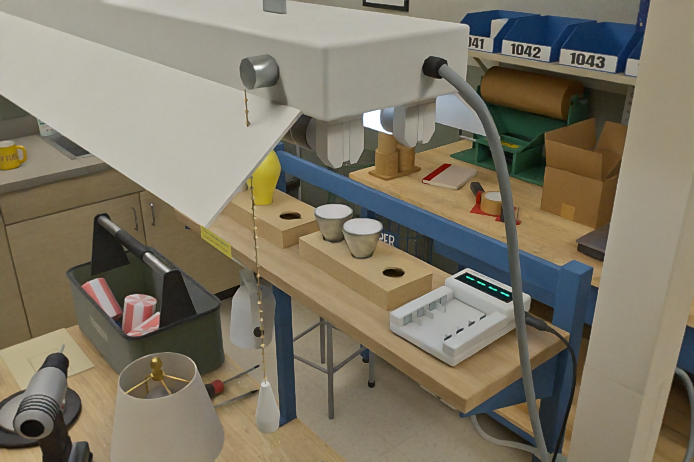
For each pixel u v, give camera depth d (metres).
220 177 0.354
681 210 0.500
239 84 0.397
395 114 0.403
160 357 1.006
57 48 0.599
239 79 0.395
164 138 0.408
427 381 0.636
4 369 1.461
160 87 0.451
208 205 0.346
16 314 2.699
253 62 0.352
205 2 0.504
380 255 0.804
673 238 0.511
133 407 0.909
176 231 3.058
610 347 0.584
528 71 2.706
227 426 1.291
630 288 0.552
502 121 2.762
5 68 0.641
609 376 0.593
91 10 0.550
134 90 0.468
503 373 0.634
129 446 0.926
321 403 2.713
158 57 0.474
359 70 0.343
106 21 0.531
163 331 1.323
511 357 0.657
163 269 1.317
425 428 2.575
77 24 0.585
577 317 0.694
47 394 1.052
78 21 0.581
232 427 1.289
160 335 1.326
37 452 1.230
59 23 0.622
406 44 0.359
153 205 2.939
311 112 0.348
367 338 0.696
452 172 2.552
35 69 0.596
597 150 2.359
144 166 0.401
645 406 0.583
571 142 2.262
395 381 2.841
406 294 0.747
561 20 2.507
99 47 0.548
